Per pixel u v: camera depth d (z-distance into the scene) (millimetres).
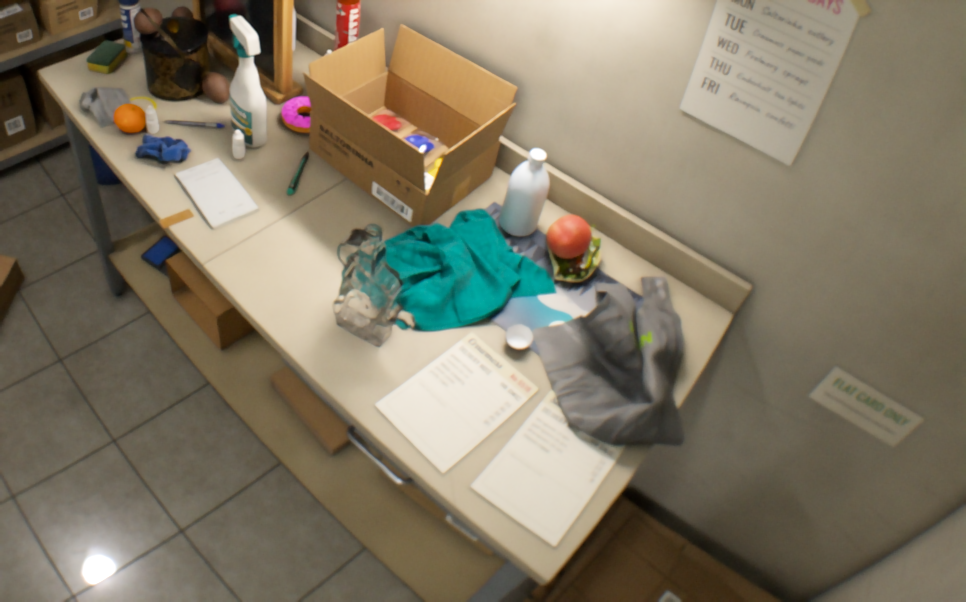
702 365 905
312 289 1079
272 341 996
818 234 854
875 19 725
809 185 854
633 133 1093
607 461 778
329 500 1293
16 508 1359
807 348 897
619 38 1065
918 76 689
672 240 1068
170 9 2345
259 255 1141
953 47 642
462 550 1174
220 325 1598
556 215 1227
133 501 1428
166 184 1286
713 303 1013
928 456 712
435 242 1152
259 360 1635
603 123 1138
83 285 2055
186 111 1490
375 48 1430
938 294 698
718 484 1099
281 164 1351
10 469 1456
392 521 1245
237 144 1341
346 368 944
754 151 919
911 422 738
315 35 1692
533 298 1054
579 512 714
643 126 1074
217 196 1255
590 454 791
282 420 1480
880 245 771
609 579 1073
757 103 896
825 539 891
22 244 2183
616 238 1156
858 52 754
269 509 1438
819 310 870
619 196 1151
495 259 1111
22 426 1579
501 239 1173
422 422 857
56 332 1881
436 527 1228
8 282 1950
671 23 982
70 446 1548
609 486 745
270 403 1522
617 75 1088
